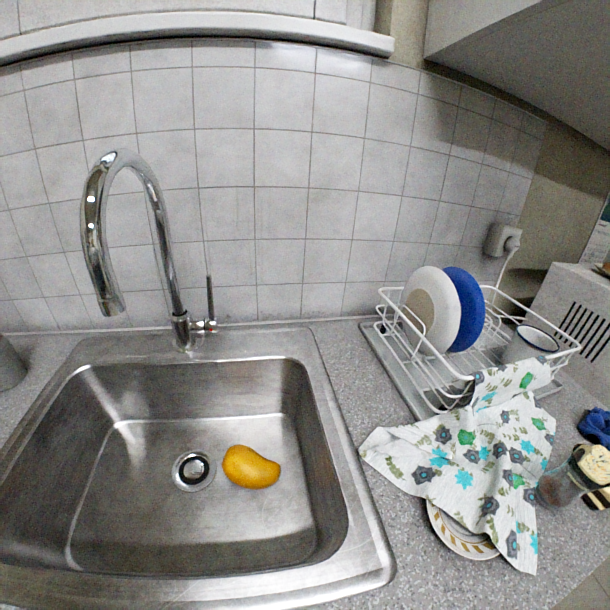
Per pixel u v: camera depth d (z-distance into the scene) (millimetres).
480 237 546
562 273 480
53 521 256
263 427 515
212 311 446
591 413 312
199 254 459
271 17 259
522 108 392
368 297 583
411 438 315
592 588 478
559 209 550
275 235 467
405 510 240
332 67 324
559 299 492
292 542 322
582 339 435
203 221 428
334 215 465
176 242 438
